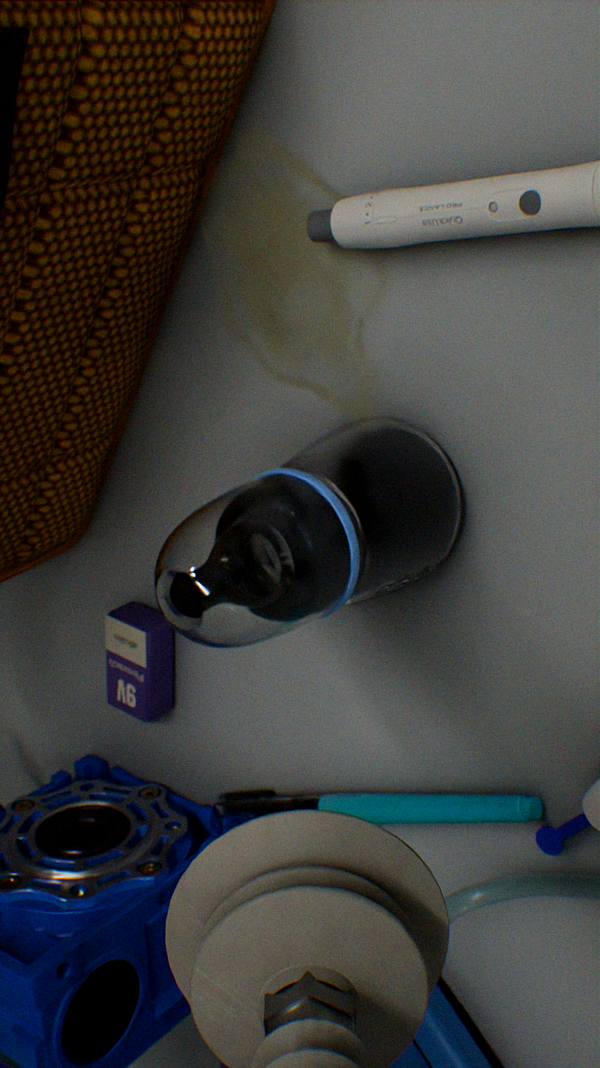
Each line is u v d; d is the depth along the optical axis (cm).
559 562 38.2
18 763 61.4
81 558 53.4
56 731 58.5
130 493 50.2
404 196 36.3
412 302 38.9
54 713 58.1
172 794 53.6
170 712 52.5
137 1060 62.2
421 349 39.2
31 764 60.7
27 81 31.7
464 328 37.9
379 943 17.3
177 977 19.1
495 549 39.5
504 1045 45.5
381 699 44.5
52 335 39.9
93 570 53.1
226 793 51.7
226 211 42.7
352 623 44.4
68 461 46.4
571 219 33.1
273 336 42.8
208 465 46.8
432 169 37.1
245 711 49.4
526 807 40.5
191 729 52.0
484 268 36.9
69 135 34.5
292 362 42.7
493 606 40.2
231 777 51.2
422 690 43.2
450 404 39.1
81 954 44.2
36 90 32.1
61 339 40.5
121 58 34.0
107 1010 46.0
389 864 18.4
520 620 39.7
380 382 40.6
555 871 41.7
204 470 47.0
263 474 36.7
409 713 43.9
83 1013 44.9
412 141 37.3
